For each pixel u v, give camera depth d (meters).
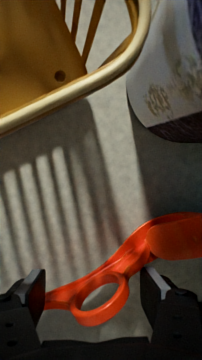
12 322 0.066
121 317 0.163
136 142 0.147
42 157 0.143
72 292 0.134
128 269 0.130
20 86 0.133
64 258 0.154
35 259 0.152
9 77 0.132
